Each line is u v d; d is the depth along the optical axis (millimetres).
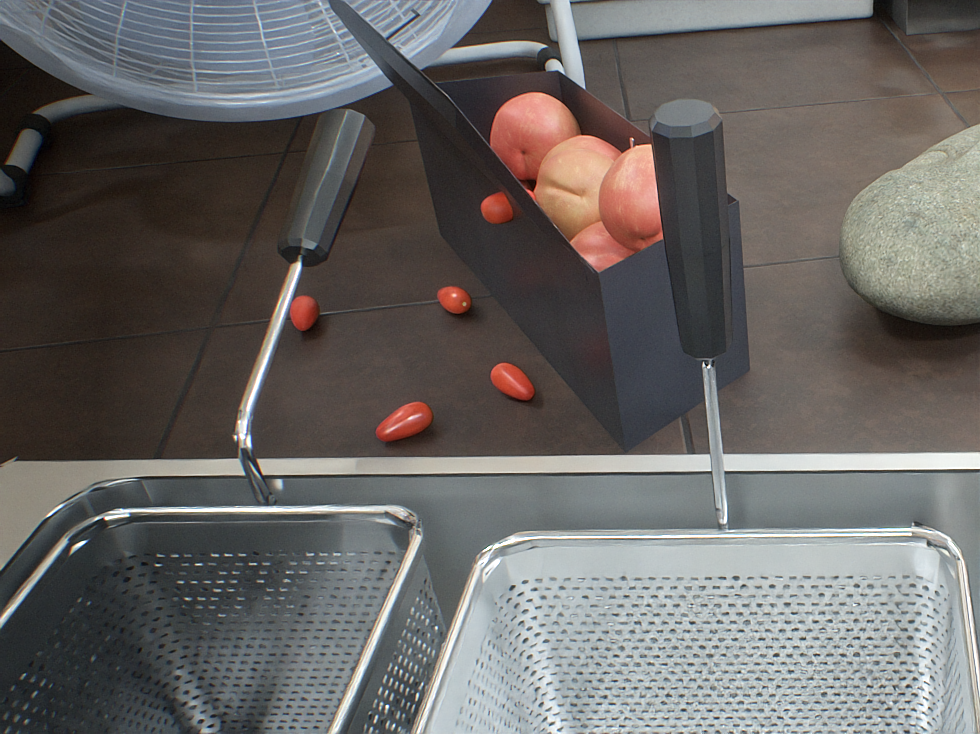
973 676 342
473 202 1015
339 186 457
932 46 1628
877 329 1017
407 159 1332
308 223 443
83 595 404
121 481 416
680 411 913
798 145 1350
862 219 981
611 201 834
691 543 396
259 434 903
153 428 911
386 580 427
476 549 437
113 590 420
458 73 1563
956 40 1648
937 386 945
